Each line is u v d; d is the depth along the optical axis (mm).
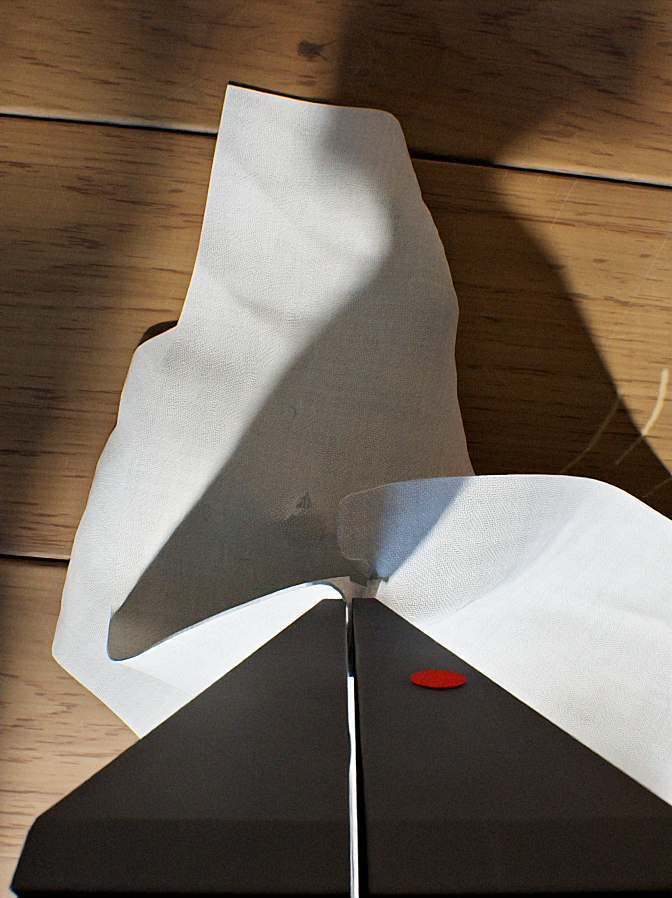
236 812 50
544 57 243
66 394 232
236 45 238
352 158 226
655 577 231
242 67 238
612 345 242
